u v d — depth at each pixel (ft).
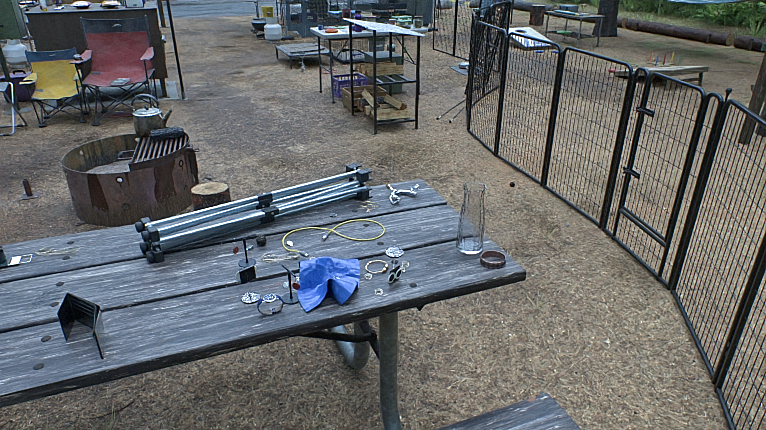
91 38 17.987
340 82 20.156
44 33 18.137
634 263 9.783
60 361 3.905
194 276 4.906
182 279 4.862
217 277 4.892
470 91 16.097
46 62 17.813
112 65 18.422
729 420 6.444
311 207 6.106
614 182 10.385
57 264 5.094
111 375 3.861
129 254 5.255
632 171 9.742
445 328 8.137
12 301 4.566
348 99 18.589
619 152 10.115
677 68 21.485
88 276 4.911
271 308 4.471
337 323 4.423
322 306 4.493
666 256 9.044
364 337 6.127
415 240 5.494
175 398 6.892
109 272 4.970
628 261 9.845
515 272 4.956
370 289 4.713
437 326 8.180
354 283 4.567
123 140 12.803
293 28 32.889
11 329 4.267
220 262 5.122
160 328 4.240
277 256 5.149
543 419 4.730
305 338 7.938
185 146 11.605
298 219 5.920
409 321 8.290
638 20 35.838
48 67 17.877
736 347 6.604
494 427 4.654
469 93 16.954
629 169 9.827
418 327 8.160
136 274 4.937
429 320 8.311
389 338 5.586
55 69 17.982
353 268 4.810
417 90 16.390
